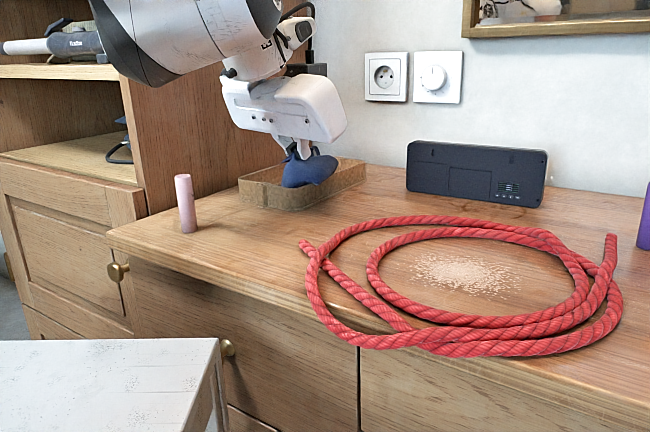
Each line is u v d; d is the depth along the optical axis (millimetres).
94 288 806
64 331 928
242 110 684
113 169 764
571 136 707
